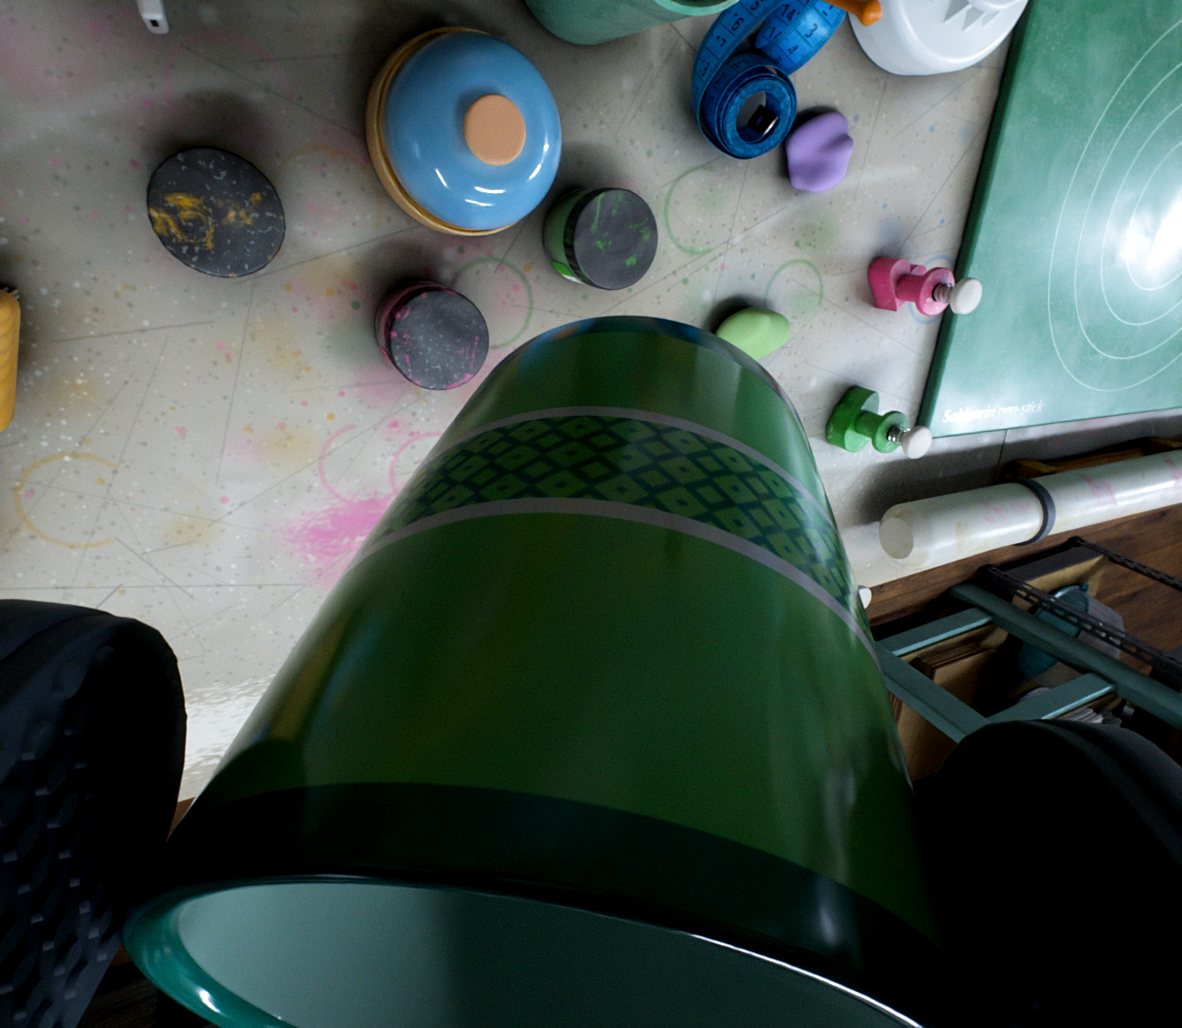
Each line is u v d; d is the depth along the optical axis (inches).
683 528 3.13
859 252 15.65
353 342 11.85
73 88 9.14
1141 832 2.30
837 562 3.76
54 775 2.15
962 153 15.78
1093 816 2.48
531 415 3.98
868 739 2.80
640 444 3.61
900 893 2.33
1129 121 17.09
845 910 2.09
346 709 2.45
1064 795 2.59
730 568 3.02
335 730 2.39
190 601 12.40
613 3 9.14
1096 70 15.99
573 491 3.25
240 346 11.15
